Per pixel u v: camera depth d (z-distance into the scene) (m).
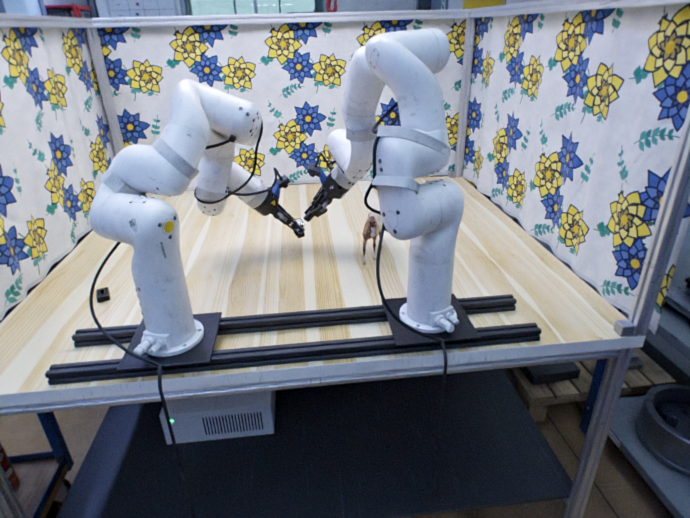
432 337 0.911
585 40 1.170
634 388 1.790
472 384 1.697
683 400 1.608
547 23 1.332
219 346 1.010
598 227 1.162
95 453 1.459
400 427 1.523
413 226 0.829
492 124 1.759
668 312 1.404
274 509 1.273
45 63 1.415
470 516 1.478
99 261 1.405
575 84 1.229
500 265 1.316
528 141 1.507
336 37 1.823
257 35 1.789
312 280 1.265
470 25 1.820
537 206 1.450
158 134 1.913
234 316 1.060
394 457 1.417
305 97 1.911
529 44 1.445
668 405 1.611
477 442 1.460
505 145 1.673
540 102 1.392
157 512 1.274
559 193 1.346
